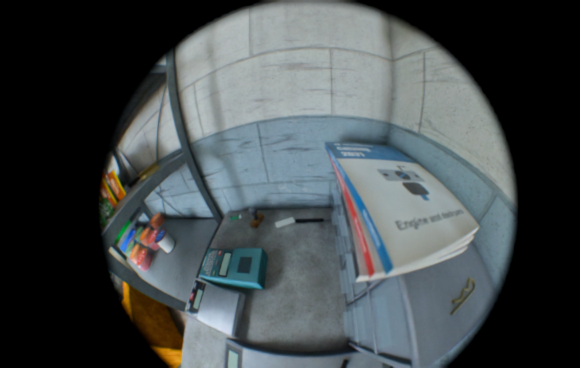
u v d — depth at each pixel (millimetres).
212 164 374
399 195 103
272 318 232
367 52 154
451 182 130
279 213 493
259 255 306
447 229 68
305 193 466
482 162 60
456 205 88
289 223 455
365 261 85
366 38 121
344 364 107
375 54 154
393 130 280
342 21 90
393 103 239
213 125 286
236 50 140
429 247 61
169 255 362
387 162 158
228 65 168
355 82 225
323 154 372
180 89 166
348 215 122
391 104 249
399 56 122
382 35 100
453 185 126
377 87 224
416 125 187
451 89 63
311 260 351
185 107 217
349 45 148
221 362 116
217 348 143
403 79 159
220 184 431
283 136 335
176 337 362
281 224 452
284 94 255
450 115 92
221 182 425
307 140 344
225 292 245
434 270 77
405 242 68
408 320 56
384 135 319
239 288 283
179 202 483
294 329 214
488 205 58
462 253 77
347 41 139
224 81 201
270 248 383
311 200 486
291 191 460
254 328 208
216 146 333
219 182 425
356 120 299
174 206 501
